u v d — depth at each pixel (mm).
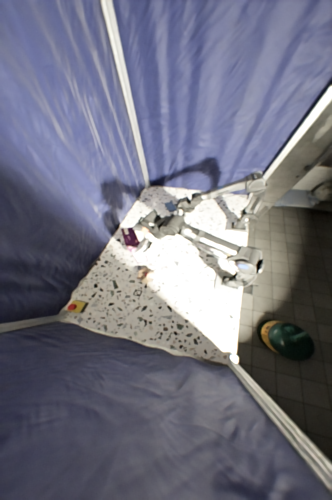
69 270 673
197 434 260
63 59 413
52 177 481
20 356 370
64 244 610
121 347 545
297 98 566
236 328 657
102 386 327
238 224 882
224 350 617
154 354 551
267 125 668
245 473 218
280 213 1909
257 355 1154
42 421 223
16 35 319
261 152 779
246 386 439
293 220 1842
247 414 345
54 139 447
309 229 1763
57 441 202
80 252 717
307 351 987
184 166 971
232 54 504
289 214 1895
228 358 601
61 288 671
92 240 785
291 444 271
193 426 276
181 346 629
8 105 341
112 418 254
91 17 443
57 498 152
